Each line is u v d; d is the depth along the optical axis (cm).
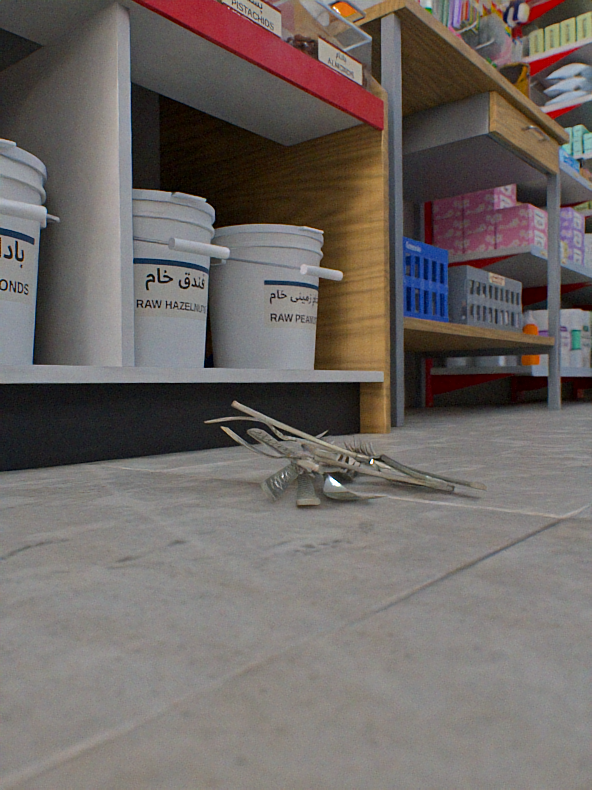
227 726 17.0
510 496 51.1
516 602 26.3
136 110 148.7
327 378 104.6
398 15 135.5
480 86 168.3
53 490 56.5
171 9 79.9
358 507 47.4
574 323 269.8
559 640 22.4
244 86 103.8
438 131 179.6
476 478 61.0
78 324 82.7
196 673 20.2
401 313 137.0
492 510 45.8
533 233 229.7
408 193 224.4
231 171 139.5
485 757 15.4
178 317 91.4
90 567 32.3
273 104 110.5
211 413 92.3
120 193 77.2
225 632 23.6
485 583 28.9
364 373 112.6
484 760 15.3
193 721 17.2
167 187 152.2
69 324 83.9
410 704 18.0
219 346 112.5
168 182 152.0
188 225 91.7
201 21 83.6
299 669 20.3
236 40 88.4
